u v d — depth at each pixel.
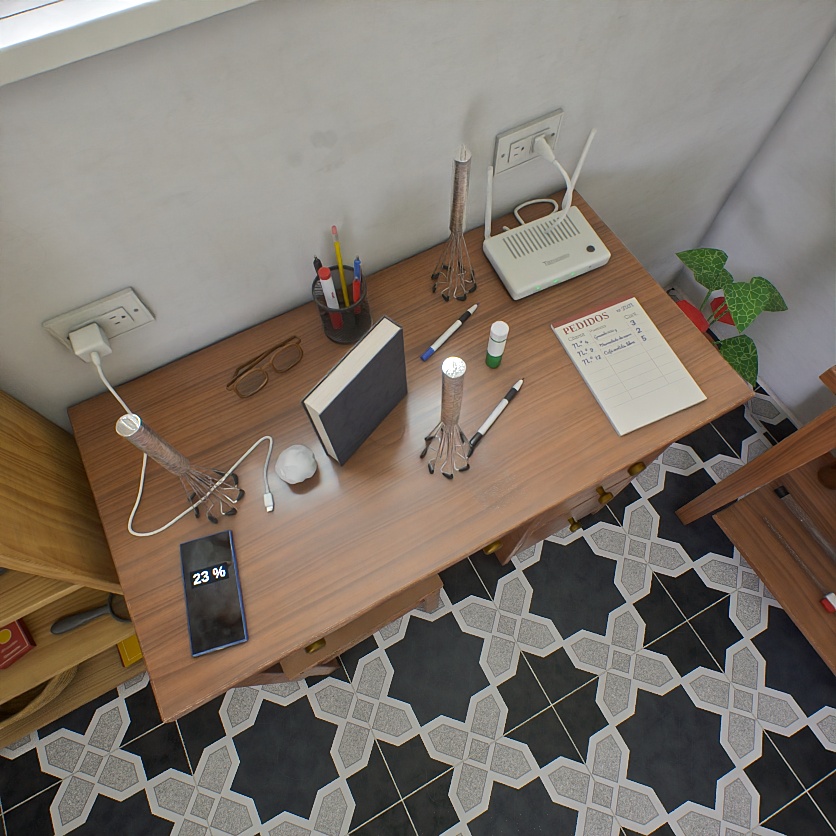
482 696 1.381
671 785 1.300
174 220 0.697
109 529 0.795
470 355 0.895
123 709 1.389
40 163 0.570
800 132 1.187
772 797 1.287
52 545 0.712
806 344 1.403
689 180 1.245
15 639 1.046
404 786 1.310
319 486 0.813
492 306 0.931
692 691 1.376
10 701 1.323
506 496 0.800
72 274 0.691
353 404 0.720
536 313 0.923
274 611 0.746
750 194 1.355
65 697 1.330
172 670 0.720
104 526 0.797
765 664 1.396
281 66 0.605
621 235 1.303
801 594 1.289
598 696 1.376
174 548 0.782
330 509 0.799
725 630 1.429
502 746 1.338
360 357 0.688
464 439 0.830
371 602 0.747
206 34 0.546
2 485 0.671
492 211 0.992
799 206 1.260
